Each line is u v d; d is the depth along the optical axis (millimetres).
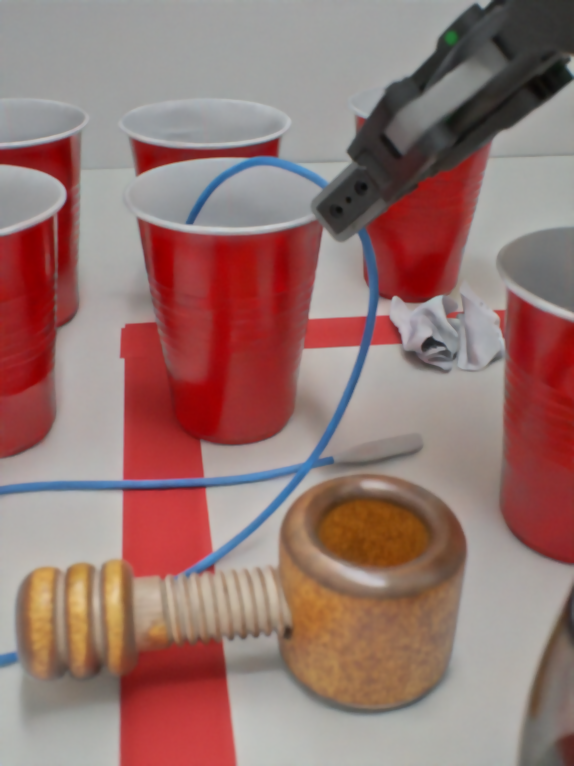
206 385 417
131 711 306
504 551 378
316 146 817
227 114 539
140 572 363
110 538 381
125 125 498
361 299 581
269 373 417
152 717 304
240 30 756
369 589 278
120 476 417
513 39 269
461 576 293
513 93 294
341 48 776
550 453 343
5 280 374
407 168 291
